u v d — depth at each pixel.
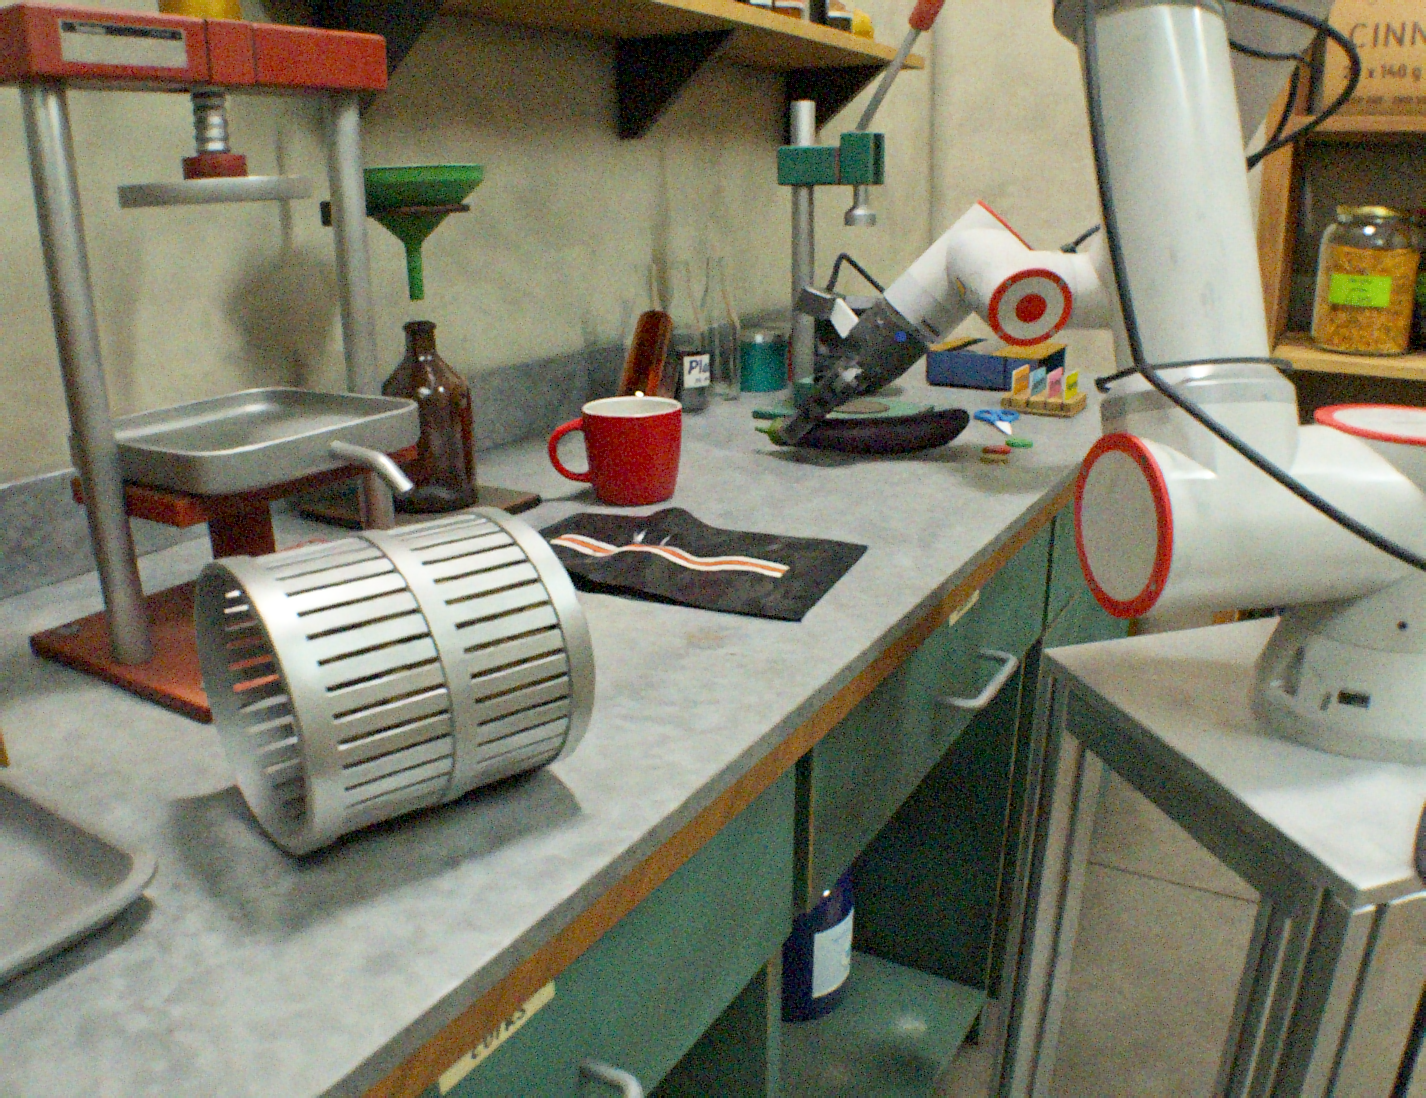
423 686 0.443
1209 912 1.666
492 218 1.209
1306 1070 0.569
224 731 0.513
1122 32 0.632
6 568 0.788
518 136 1.221
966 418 1.167
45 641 0.682
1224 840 0.636
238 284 0.947
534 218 1.268
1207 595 0.611
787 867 0.699
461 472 0.955
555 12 1.105
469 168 0.873
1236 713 0.719
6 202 0.760
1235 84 0.769
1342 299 1.675
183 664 0.647
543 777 0.541
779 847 0.683
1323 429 0.640
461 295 1.188
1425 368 1.592
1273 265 1.665
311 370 1.032
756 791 0.589
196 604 0.490
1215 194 0.614
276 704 0.531
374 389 0.779
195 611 0.493
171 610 0.734
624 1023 0.551
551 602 0.486
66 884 0.441
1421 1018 0.524
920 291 1.082
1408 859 0.547
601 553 0.868
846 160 1.267
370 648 0.438
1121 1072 1.353
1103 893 1.731
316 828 0.428
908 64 1.614
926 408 1.372
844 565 0.826
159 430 0.735
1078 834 0.850
